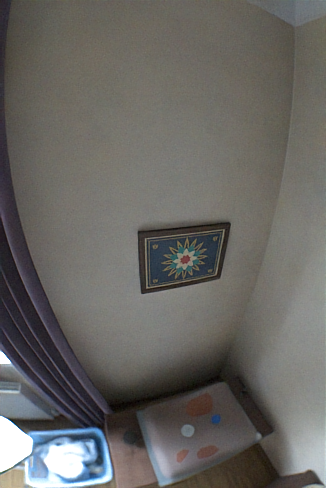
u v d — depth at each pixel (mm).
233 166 711
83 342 772
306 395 610
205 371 1288
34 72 392
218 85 584
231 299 998
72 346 760
